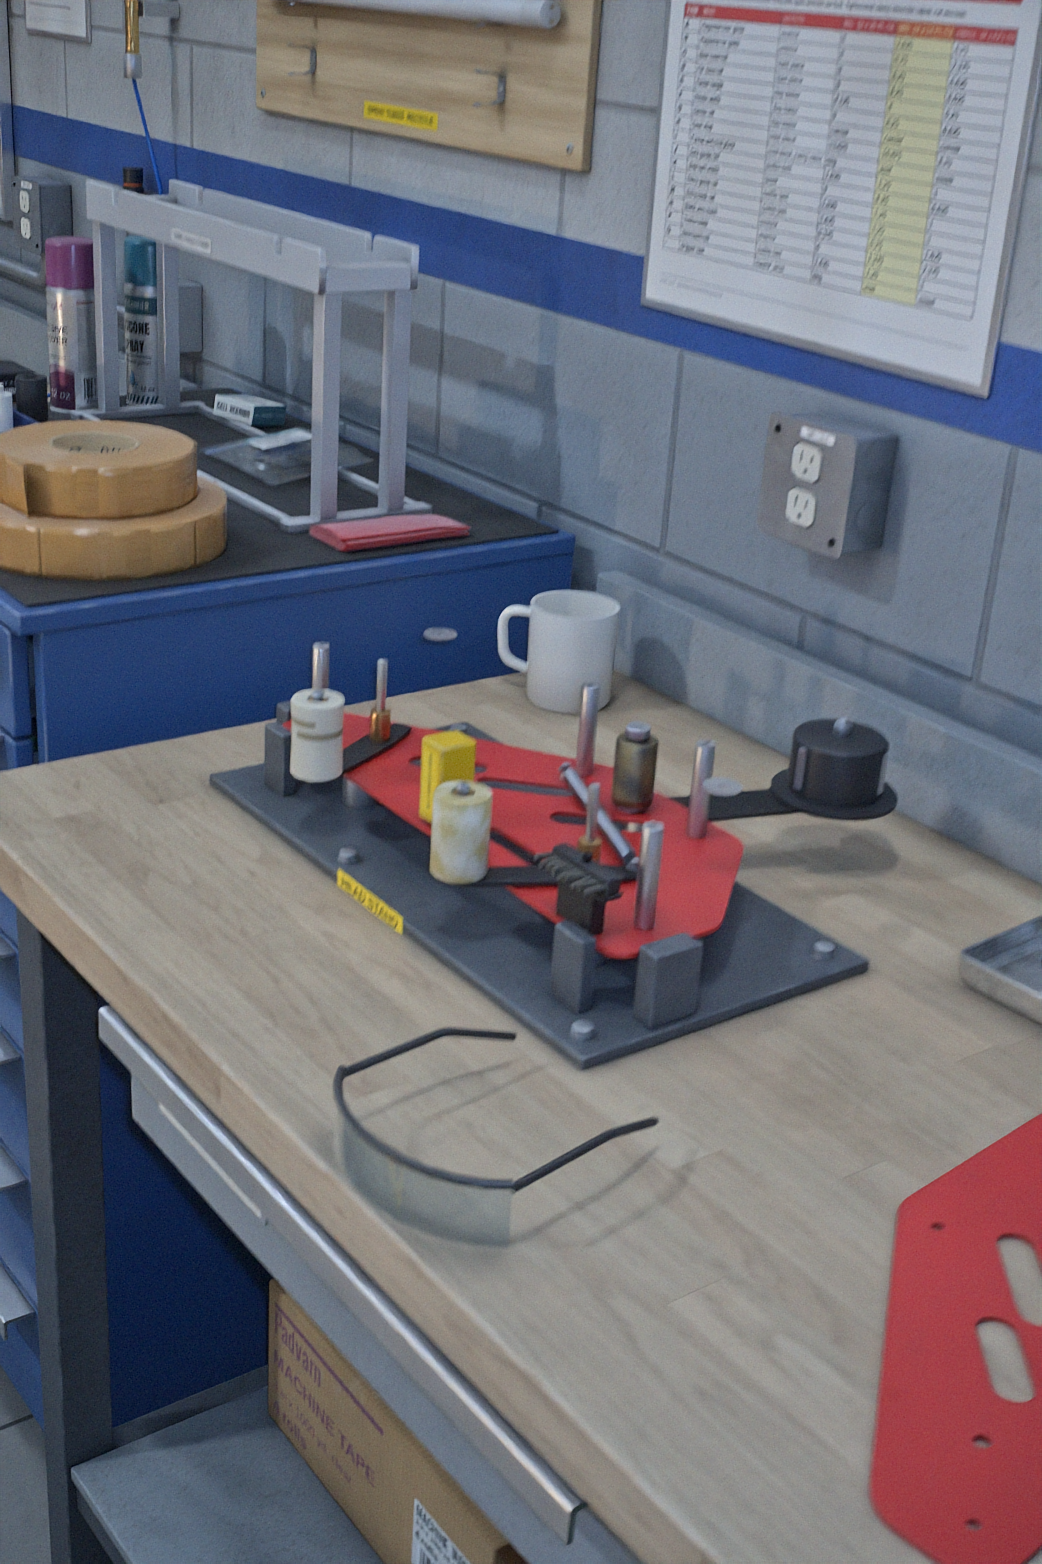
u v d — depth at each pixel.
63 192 2.783
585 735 1.455
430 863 1.277
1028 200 1.408
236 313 2.449
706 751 1.344
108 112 2.641
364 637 1.800
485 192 1.958
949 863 1.495
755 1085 1.174
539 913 1.348
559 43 1.797
